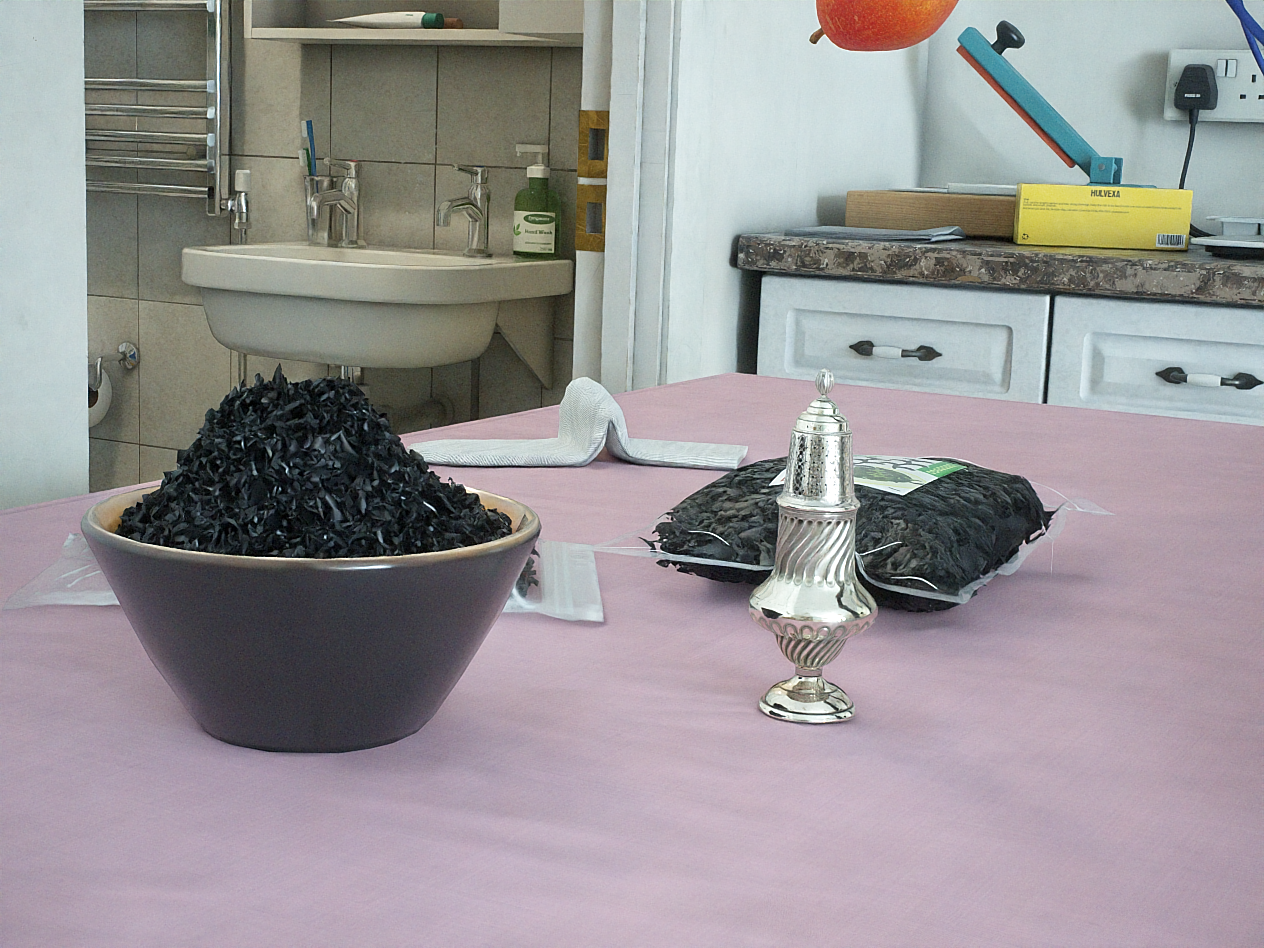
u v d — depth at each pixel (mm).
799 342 2069
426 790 617
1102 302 1905
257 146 3104
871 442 1398
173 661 633
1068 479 1268
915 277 1976
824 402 698
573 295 2863
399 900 527
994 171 2533
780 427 1456
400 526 641
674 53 1904
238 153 3125
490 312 2689
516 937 506
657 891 540
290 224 3094
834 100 2288
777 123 2149
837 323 2046
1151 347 1892
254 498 628
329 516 626
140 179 3231
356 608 606
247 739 645
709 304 2046
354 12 2974
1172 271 1852
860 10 938
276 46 3060
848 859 570
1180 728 716
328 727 637
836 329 2045
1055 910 538
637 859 564
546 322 2863
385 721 646
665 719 703
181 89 3058
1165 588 952
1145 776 658
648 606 874
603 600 883
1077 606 906
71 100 1175
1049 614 888
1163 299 1896
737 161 2068
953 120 2550
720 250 2055
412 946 498
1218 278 1832
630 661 780
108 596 855
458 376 2980
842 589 699
